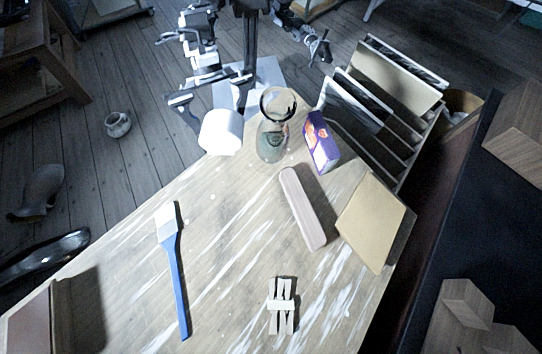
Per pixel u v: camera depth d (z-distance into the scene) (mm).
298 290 470
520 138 636
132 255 494
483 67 2169
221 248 511
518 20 2743
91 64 1914
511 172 672
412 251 692
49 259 1011
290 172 600
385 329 559
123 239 512
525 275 507
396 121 1042
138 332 419
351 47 2271
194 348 409
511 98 795
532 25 2636
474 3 2913
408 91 1032
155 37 2211
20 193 1224
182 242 514
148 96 1716
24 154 1368
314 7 2424
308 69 2018
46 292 410
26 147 1398
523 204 611
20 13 1357
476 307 409
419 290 481
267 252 510
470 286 429
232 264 493
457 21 2739
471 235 555
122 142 1454
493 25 2722
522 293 486
